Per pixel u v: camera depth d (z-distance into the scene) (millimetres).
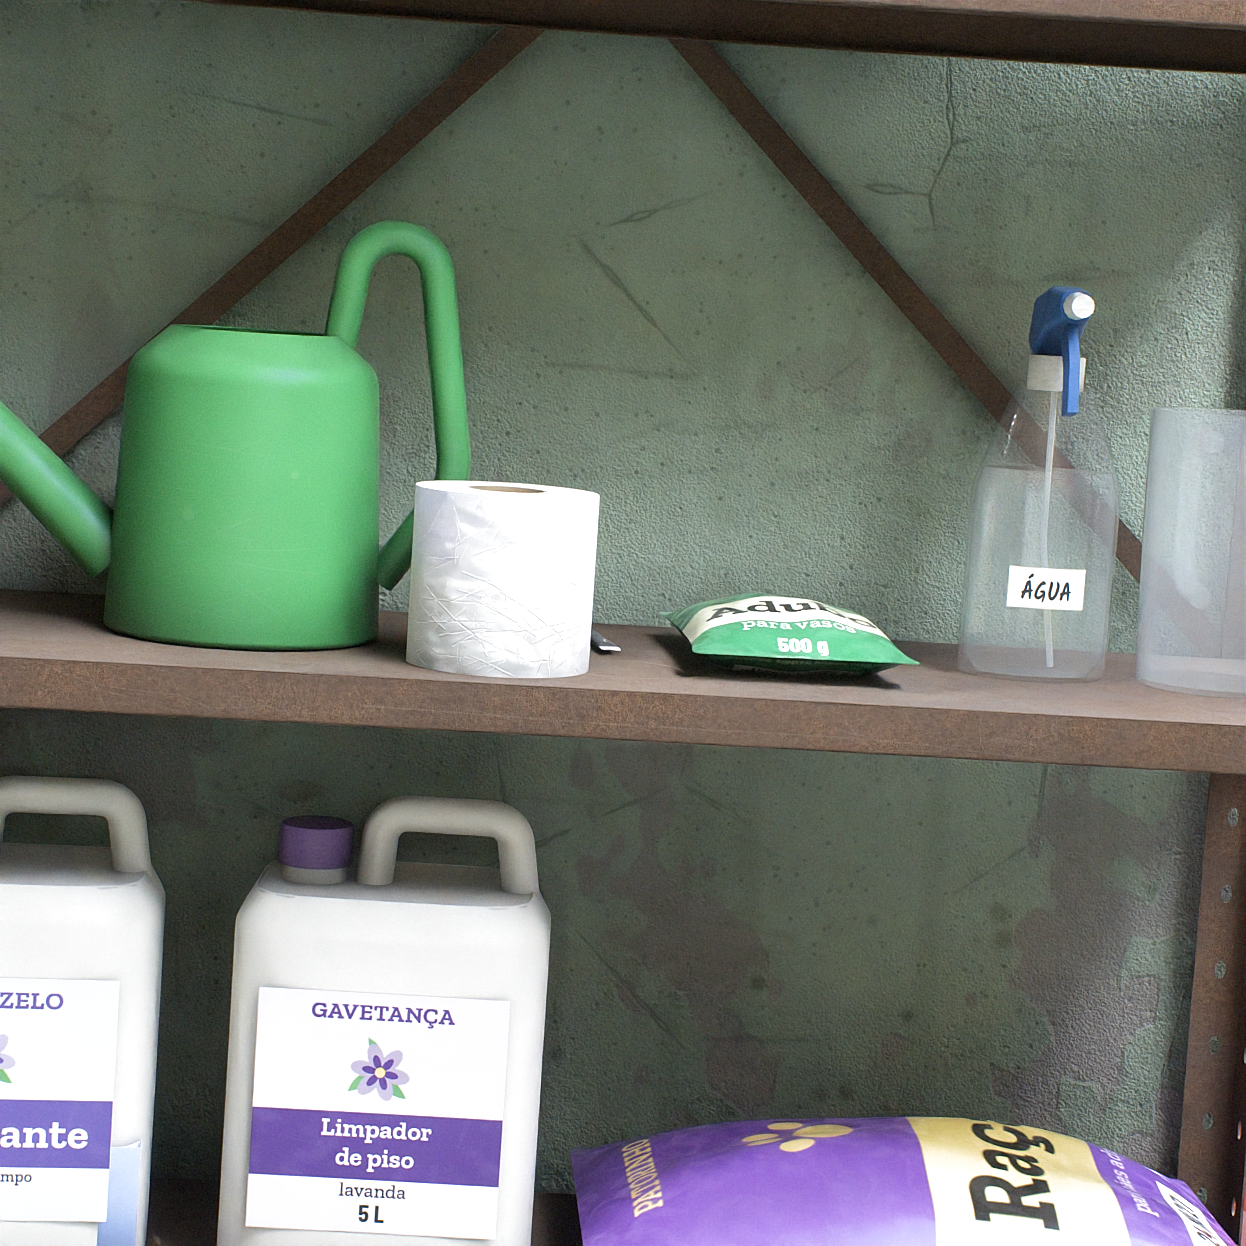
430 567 1583
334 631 1633
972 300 1860
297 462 1609
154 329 1830
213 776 1867
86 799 1685
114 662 1536
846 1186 1679
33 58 1806
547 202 1836
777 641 1630
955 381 1866
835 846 1898
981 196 1852
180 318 1811
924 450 1870
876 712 1565
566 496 1588
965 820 1901
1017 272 1860
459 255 1836
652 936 1898
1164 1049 1929
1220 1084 1911
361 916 1651
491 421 1850
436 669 1583
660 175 1838
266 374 1600
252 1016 1660
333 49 1816
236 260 1828
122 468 1644
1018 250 1858
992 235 1856
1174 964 1922
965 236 1855
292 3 1789
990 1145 1739
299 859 1687
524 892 1701
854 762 1892
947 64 1841
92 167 1816
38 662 1534
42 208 1817
